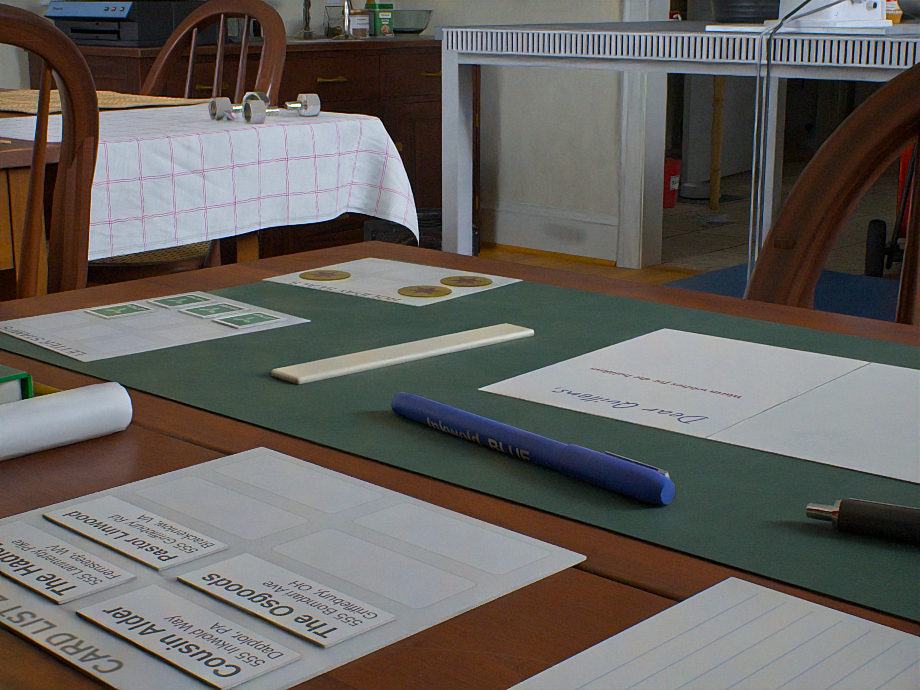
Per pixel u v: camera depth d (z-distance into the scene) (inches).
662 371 26.43
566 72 200.42
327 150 86.15
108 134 78.65
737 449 21.89
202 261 104.18
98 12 164.21
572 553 17.70
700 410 23.93
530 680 14.45
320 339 28.85
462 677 14.60
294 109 89.23
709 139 285.86
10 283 74.49
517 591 16.70
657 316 31.09
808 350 28.12
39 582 16.71
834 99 335.60
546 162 205.56
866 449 21.86
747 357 27.50
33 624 15.70
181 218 79.14
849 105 340.05
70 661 14.84
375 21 198.01
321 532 18.39
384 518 18.88
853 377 26.07
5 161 70.96
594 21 195.77
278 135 83.37
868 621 15.81
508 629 15.70
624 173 196.20
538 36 103.87
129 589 16.63
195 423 23.22
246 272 36.05
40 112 62.21
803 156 333.03
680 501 19.61
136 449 21.88
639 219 196.07
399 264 36.96
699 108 280.10
